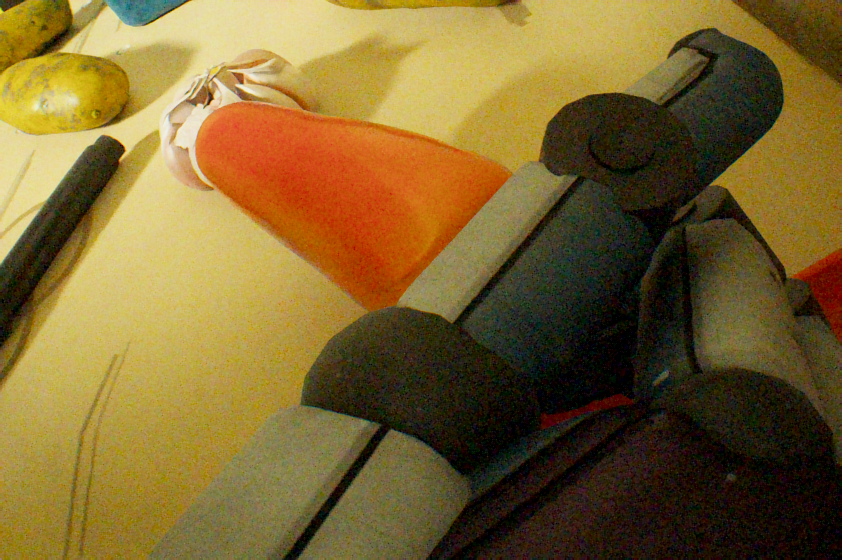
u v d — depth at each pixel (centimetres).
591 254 6.1
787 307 6.7
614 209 6.4
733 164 18.1
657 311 6.5
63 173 31.3
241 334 20.0
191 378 19.3
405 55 27.8
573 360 5.9
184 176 24.7
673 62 7.9
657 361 5.6
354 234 15.7
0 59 41.0
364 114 25.9
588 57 23.6
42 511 17.1
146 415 18.8
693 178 6.7
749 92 7.6
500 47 25.8
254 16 35.6
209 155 18.2
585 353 6.1
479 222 6.4
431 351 5.3
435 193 15.8
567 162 6.8
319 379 5.4
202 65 33.8
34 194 30.9
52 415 19.9
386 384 5.2
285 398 17.7
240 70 25.2
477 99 24.1
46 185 31.1
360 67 28.4
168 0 39.8
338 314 19.3
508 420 5.2
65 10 44.2
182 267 23.2
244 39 34.1
